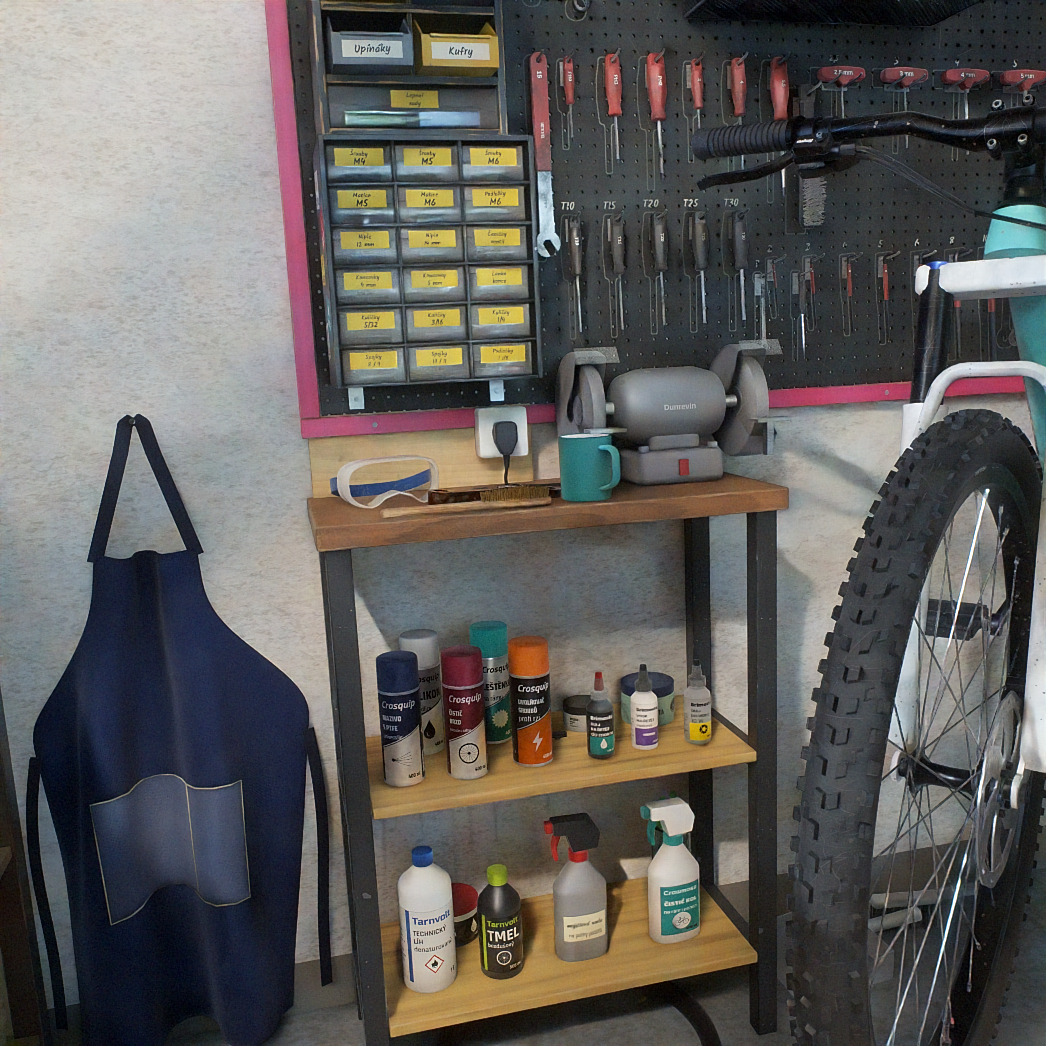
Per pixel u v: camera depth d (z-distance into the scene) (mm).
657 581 1855
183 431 1609
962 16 1798
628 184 1699
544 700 1576
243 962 1649
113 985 1597
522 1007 1579
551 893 1906
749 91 1724
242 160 1565
